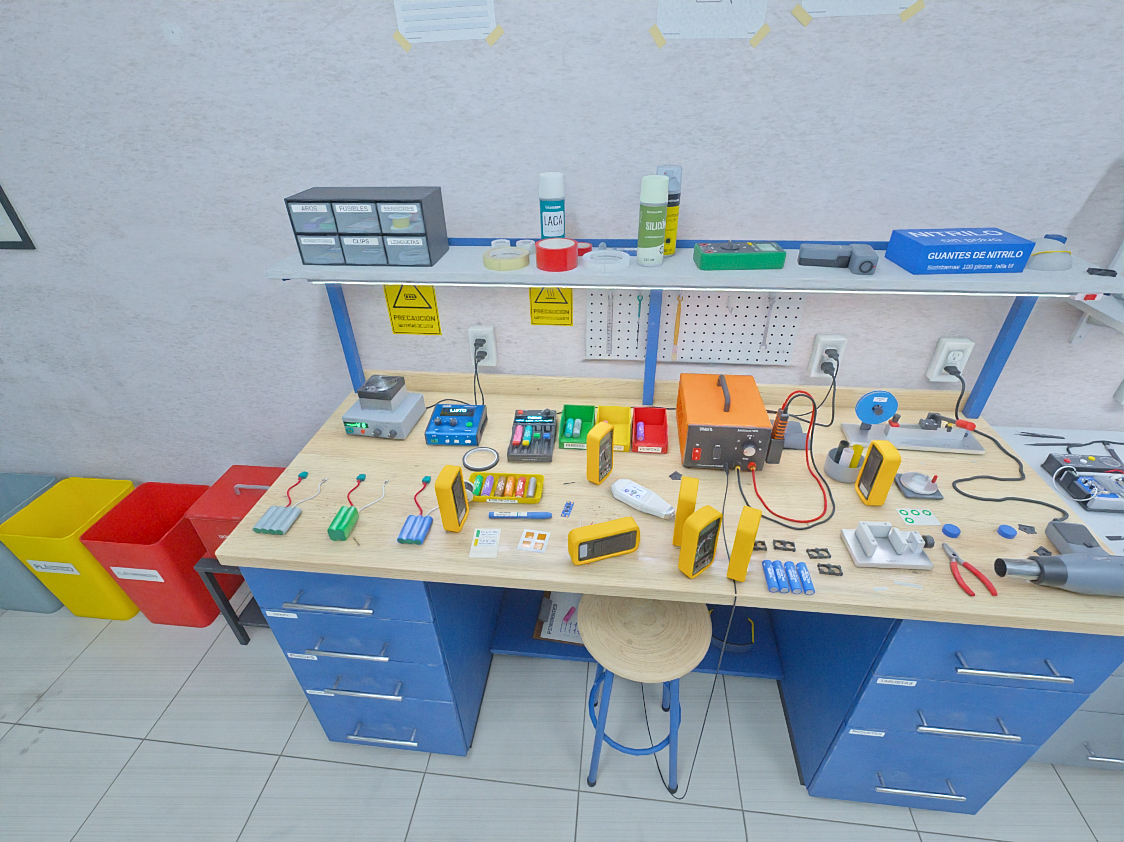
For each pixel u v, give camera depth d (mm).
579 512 1183
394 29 1168
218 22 1198
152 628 2006
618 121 1216
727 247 1145
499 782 1551
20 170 1439
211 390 1784
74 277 1603
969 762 1261
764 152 1218
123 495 1960
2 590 2002
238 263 1517
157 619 1999
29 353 1784
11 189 1472
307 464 1348
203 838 1454
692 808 1486
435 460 1350
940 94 1122
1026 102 1113
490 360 1557
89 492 2064
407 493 1248
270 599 1216
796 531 1121
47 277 1614
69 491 2044
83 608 2013
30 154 1412
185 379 1770
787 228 1301
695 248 1176
